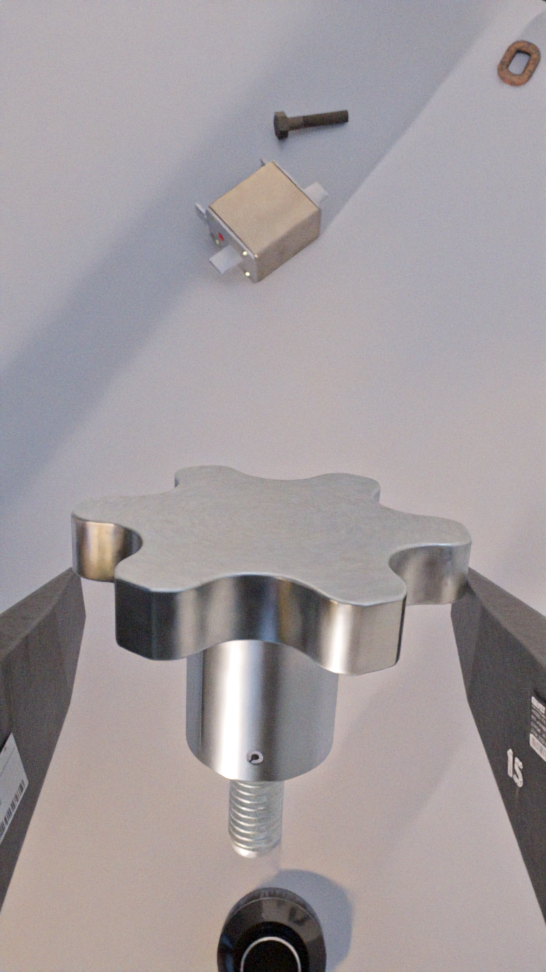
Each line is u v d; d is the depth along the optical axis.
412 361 0.435
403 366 0.435
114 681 0.393
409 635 0.396
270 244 0.424
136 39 0.498
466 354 0.436
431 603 0.113
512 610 0.107
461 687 0.389
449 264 0.451
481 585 0.116
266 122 0.479
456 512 0.412
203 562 0.100
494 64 0.487
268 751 0.115
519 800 0.101
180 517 0.116
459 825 0.372
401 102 0.481
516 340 0.437
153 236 0.460
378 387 0.432
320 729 0.119
